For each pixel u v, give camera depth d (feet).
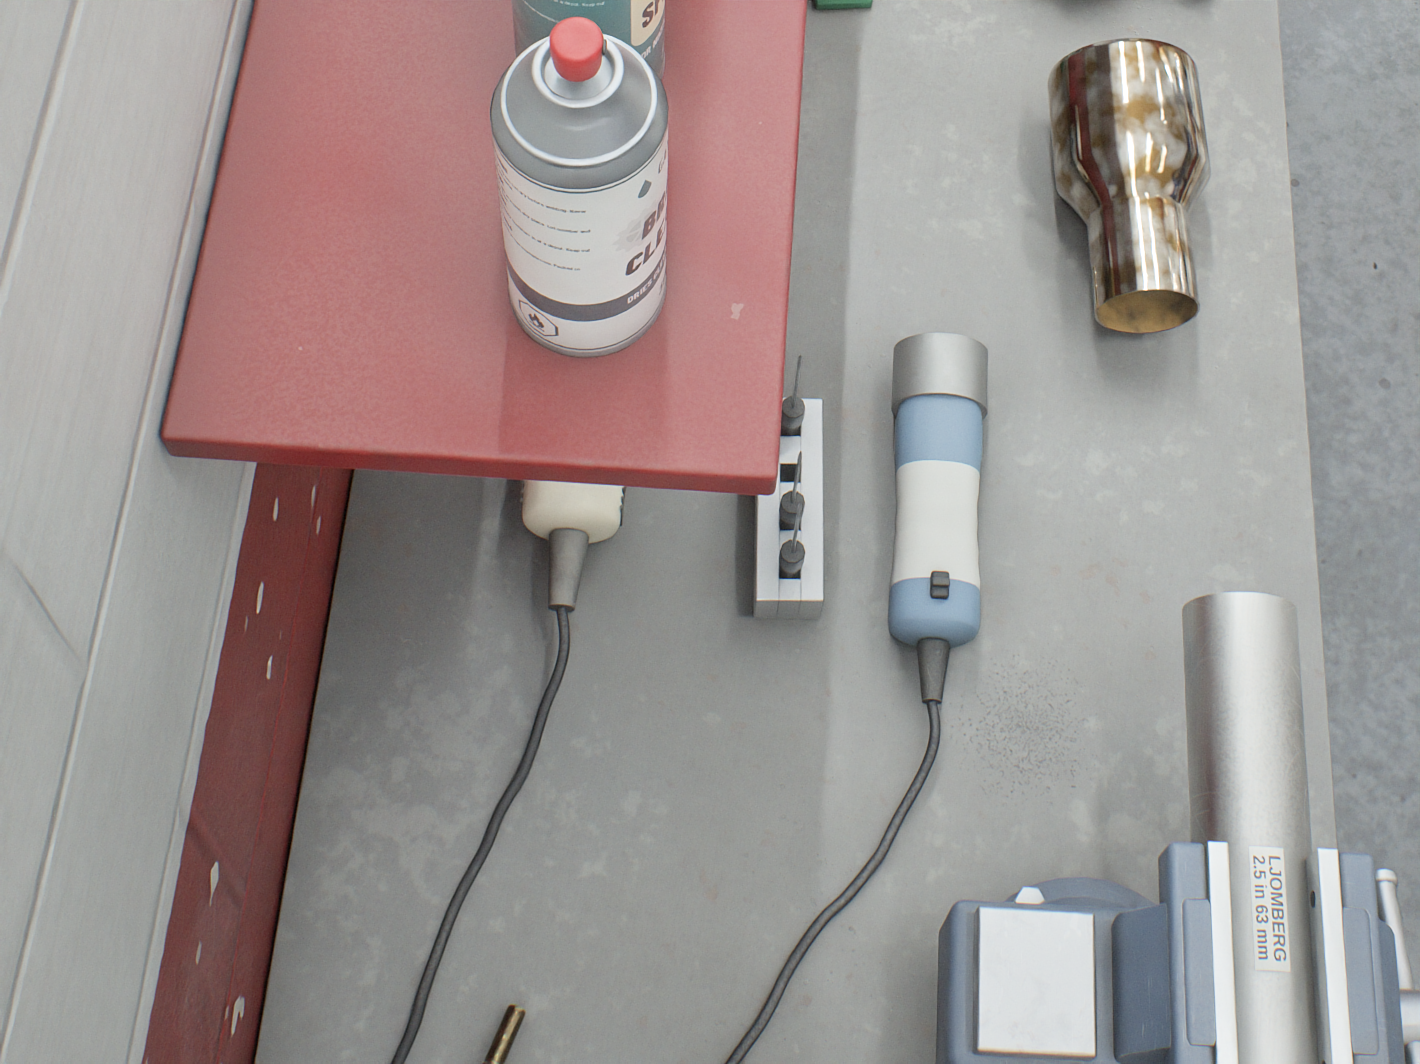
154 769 3.158
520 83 2.703
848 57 5.259
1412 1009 4.015
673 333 3.149
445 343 3.114
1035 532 4.682
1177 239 4.783
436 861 4.245
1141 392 4.868
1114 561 4.662
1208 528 4.716
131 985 3.121
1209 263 5.048
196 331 3.094
